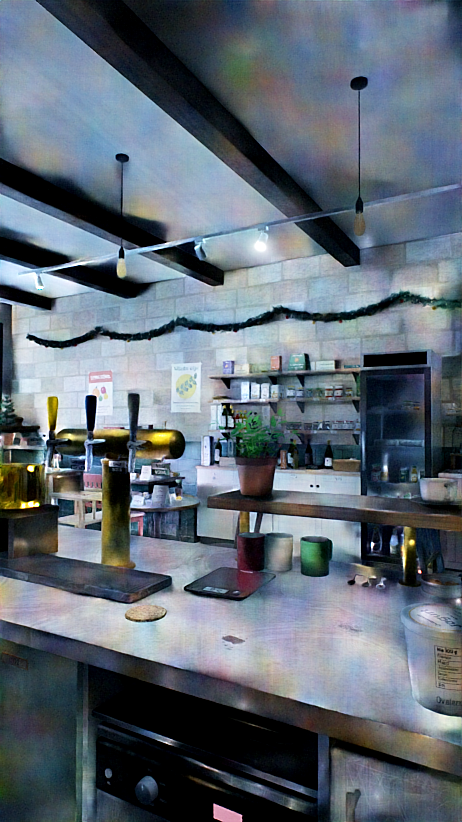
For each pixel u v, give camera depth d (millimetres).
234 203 4276
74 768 1031
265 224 4232
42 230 4883
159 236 5034
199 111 2739
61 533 2003
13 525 1571
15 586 1352
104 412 7005
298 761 893
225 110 2977
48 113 3039
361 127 3177
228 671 890
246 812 878
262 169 3390
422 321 5068
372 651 969
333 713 769
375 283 5295
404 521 1272
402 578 1428
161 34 2420
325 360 5537
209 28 2383
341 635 1042
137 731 993
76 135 3270
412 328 5111
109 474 1506
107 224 4442
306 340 5644
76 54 2552
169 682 911
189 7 2263
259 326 5919
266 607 1201
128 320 6844
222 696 860
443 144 3368
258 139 3313
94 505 4170
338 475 4969
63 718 1048
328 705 783
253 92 2843
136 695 1108
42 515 1664
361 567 1536
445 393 4957
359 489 4890
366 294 5336
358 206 2721
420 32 2405
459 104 2946
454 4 2244
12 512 1585
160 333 6495
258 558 1493
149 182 3906
